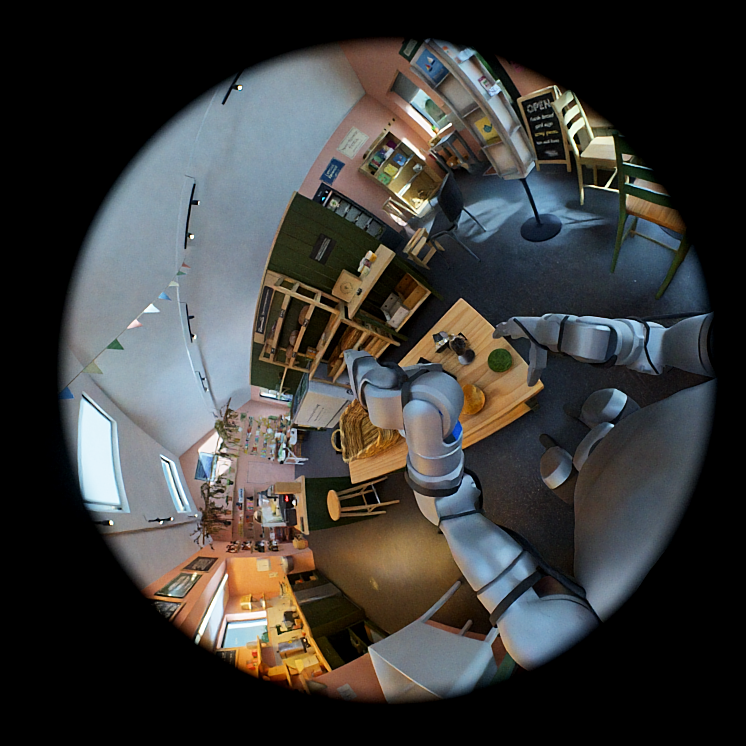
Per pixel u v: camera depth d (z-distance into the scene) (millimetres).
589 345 113
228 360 3842
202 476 3329
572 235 634
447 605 599
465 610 493
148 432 1692
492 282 1231
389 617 821
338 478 1637
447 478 137
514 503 705
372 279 1359
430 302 1853
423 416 125
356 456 613
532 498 635
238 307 3112
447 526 137
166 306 1394
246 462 4820
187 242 1128
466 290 1459
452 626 447
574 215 584
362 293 1461
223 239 1690
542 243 851
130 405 1146
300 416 2561
